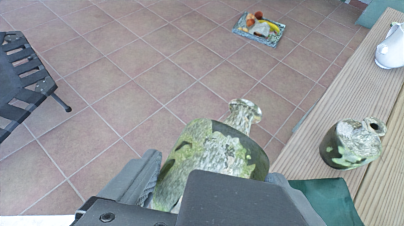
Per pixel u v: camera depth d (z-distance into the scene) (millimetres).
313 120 491
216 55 1874
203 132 160
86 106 1454
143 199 124
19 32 1422
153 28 2008
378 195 403
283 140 1447
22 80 1210
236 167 148
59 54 1705
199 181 60
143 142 1343
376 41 699
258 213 50
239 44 1992
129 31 1950
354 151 354
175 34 1988
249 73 1785
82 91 1521
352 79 583
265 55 1937
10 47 1344
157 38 1931
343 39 2198
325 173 419
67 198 1122
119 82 1600
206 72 1744
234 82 1710
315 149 448
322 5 2565
